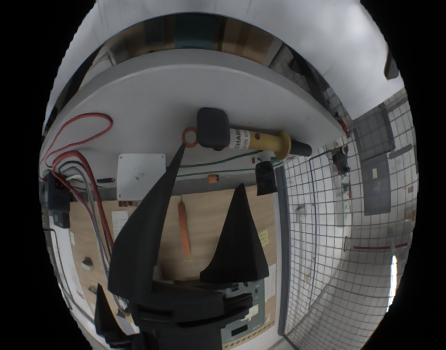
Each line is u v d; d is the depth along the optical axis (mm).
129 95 71
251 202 605
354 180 1745
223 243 110
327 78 105
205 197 533
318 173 1024
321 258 893
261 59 457
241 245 91
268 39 344
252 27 297
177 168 65
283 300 609
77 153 60
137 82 64
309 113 149
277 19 55
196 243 485
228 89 108
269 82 102
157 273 362
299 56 279
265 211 626
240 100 127
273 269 587
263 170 292
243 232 94
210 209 532
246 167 487
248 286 388
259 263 78
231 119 162
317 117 157
